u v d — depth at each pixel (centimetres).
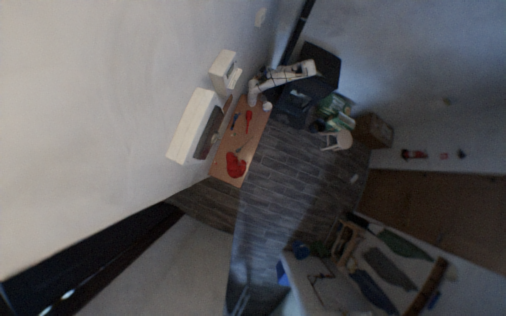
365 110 166.5
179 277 83.0
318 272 142.7
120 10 8.9
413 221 85.3
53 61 5.0
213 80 49.0
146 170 32.8
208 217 193.6
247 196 195.4
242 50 66.5
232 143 114.1
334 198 194.7
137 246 88.0
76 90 9.4
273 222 193.2
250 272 187.5
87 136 13.4
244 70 91.0
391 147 149.2
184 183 67.7
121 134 20.6
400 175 127.8
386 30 53.7
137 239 93.2
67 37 5.1
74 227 12.1
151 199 39.6
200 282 87.1
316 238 190.9
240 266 188.3
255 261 189.0
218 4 26.6
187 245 129.5
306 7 62.9
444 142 65.5
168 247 111.5
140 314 38.3
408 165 115.1
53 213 8.4
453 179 50.1
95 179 16.6
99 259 51.4
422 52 44.1
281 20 100.4
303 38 111.7
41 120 5.9
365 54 88.2
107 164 18.9
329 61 100.3
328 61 100.3
